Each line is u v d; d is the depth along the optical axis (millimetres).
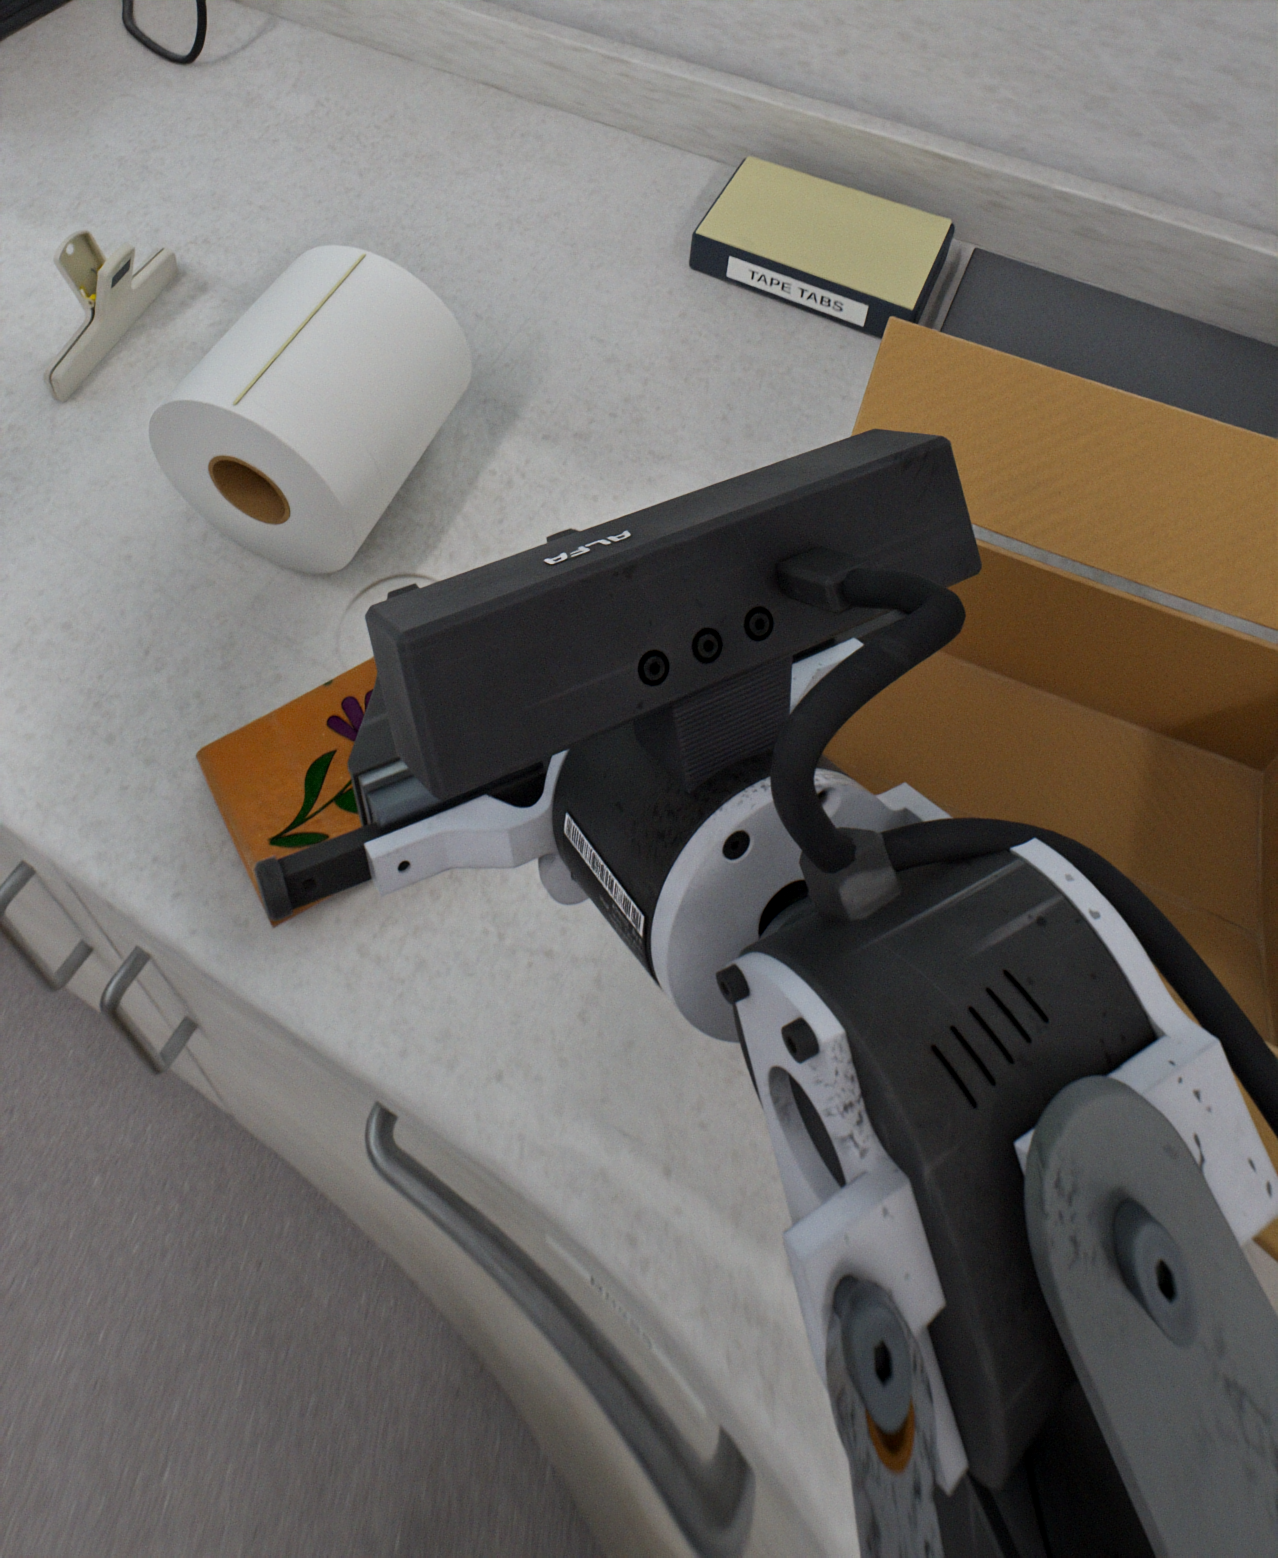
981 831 200
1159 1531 152
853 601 217
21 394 637
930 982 176
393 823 266
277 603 542
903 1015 172
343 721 474
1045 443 469
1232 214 662
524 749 212
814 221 697
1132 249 674
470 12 828
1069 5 644
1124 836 451
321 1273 995
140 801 472
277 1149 952
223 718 500
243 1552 928
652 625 224
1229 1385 158
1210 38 616
